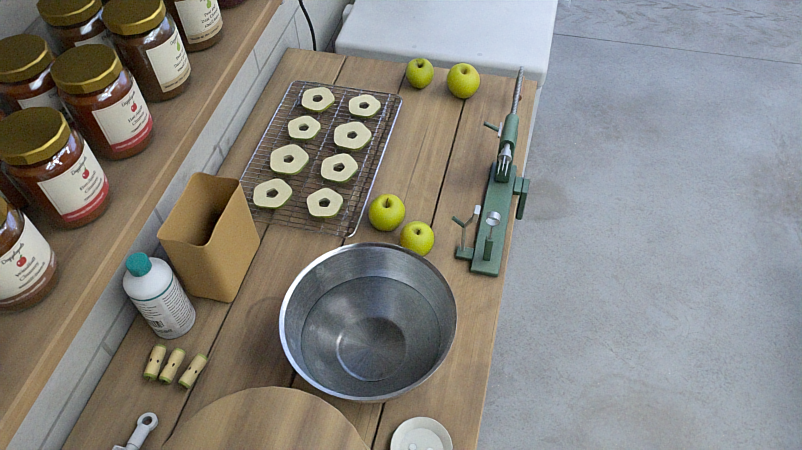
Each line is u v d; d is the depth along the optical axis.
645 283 2.062
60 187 0.562
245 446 0.599
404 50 1.493
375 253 0.988
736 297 2.021
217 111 1.214
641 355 1.906
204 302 1.065
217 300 1.059
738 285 2.048
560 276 2.087
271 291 1.075
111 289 0.977
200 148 1.175
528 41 1.498
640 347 1.922
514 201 1.183
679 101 2.597
